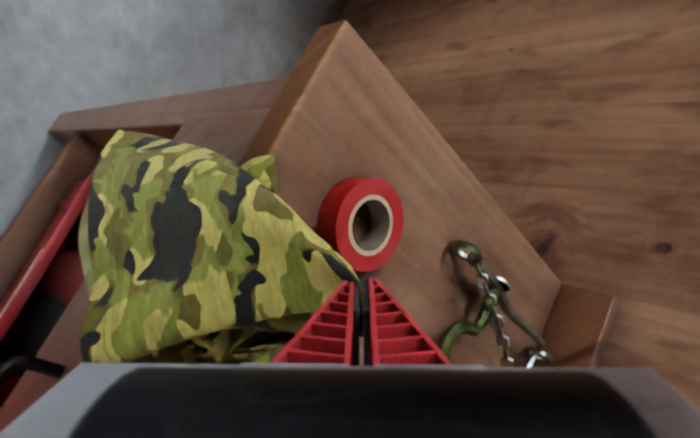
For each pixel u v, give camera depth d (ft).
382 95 1.133
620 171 2.063
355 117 1.088
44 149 3.179
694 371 1.570
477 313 1.521
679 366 1.600
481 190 1.446
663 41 2.246
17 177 3.103
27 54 3.055
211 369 0.191
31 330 2.487
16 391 1.220
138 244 0.828
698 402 1.526
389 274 1.230
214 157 0.909
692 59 2.113
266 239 0.699
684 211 1.828
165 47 3.593
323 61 1.012
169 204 0.824
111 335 0.773
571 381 0.174
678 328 1.654
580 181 2.156
